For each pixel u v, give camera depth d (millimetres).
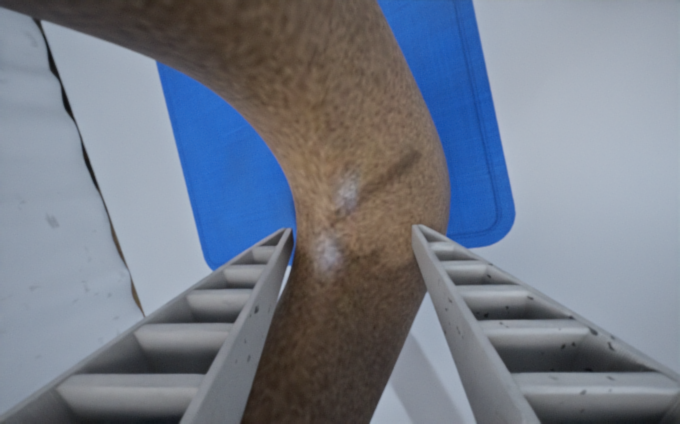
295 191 99
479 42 180
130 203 430
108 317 432
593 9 155
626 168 158
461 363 65
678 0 140
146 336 63
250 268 87
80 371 53
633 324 166
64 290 394
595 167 164
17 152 418
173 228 384
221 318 78
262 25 52
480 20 181
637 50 149
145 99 373
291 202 273
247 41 53
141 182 407
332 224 98
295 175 93
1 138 403
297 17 55
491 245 197
